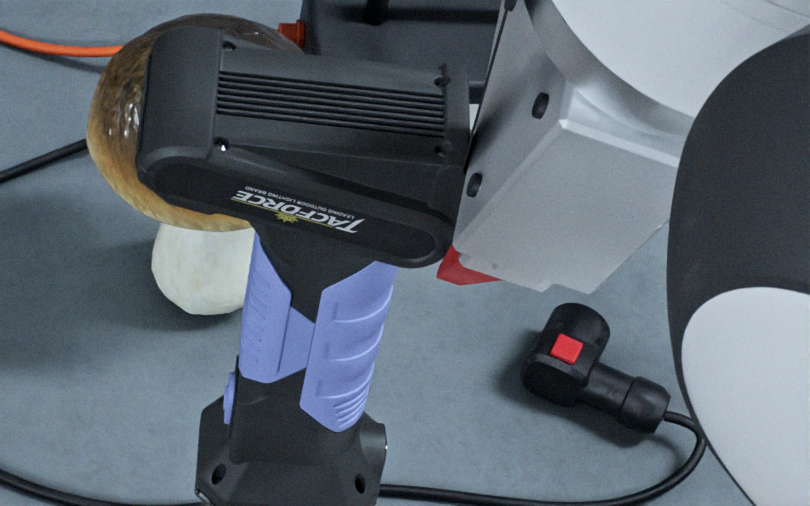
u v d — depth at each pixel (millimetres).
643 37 411
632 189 467
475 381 1115
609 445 1103
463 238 505
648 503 1085
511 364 1125
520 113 485
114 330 1097
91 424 1060
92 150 995
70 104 1186
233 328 1111
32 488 1026
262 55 584
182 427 1068
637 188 466
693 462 1086
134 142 967
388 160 566
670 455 1106
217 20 1000
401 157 567
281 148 562
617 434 1108
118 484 1042
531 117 474
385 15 1147
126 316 1104
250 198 569
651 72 418
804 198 280
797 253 278
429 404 1101
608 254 496
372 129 574
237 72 578
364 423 702
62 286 1109
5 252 1116
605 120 452
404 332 1127
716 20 397
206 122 562
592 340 1104
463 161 567
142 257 1129
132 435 1060
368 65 588
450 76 588
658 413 1087
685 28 403
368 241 583
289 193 568
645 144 453
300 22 1181
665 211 473
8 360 1076
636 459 1101
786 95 289
